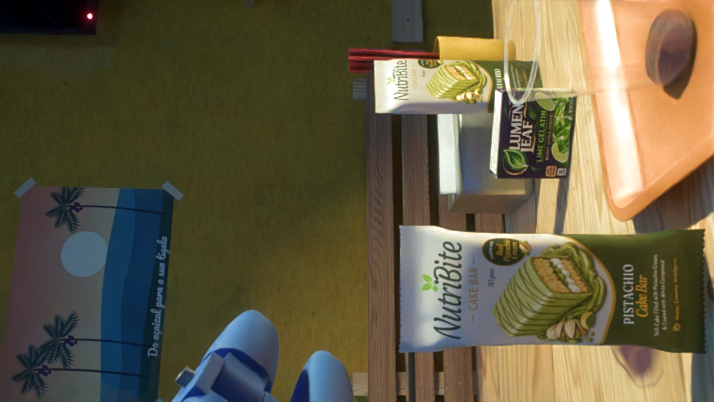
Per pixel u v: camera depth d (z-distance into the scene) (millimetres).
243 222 1483
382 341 1399
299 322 1439
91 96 1533
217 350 115
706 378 387
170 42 1574
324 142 1535
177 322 1426
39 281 1430
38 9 1484
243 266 1461
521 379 662
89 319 1417
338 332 1438
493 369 764
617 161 479
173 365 1405
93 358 1400
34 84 1533
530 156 617
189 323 1427
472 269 374
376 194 1472
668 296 381
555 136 611
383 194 1473
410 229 385
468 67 701
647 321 377
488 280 374
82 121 1518
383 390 1376
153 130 1522
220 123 1534
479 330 374
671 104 426
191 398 96
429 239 381
